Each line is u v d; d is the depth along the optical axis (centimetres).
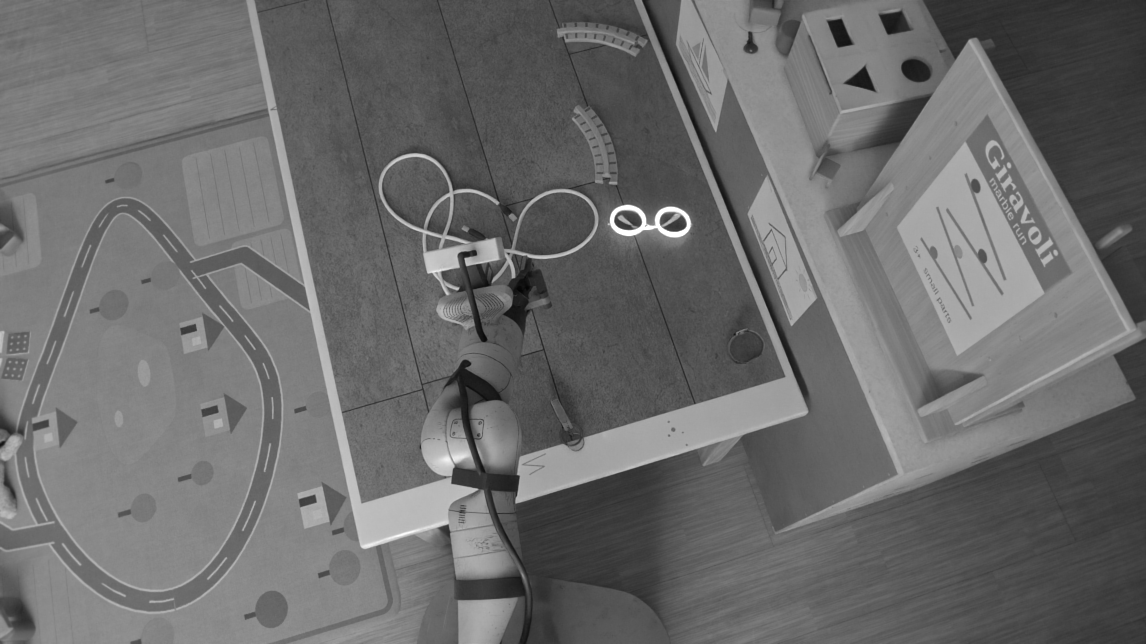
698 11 140.7
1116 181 217.4
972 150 92.6
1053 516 189.1
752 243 147.1
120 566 185.9
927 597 183.5
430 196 151.3
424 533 162.9
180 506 190.3
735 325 142.9
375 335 142.6
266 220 214.1
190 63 230.7
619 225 146.7
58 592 184.1
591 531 188.6
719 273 146.1
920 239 108.7
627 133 155.4
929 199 103.9
